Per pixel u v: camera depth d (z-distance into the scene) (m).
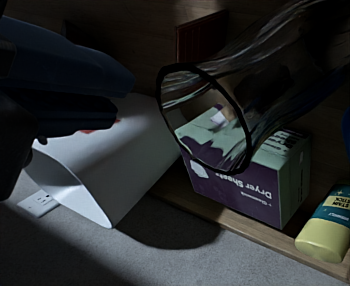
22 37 0.083
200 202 0.521
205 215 0.499
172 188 0.547
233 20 0.336
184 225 0.505
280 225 0.413
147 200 0.549
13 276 0.438
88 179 0.357
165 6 0.367
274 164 0.344
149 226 0.504
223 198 0.439
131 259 0.458
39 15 0.502
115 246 0.475
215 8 0.336
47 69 0.087
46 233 0.496
